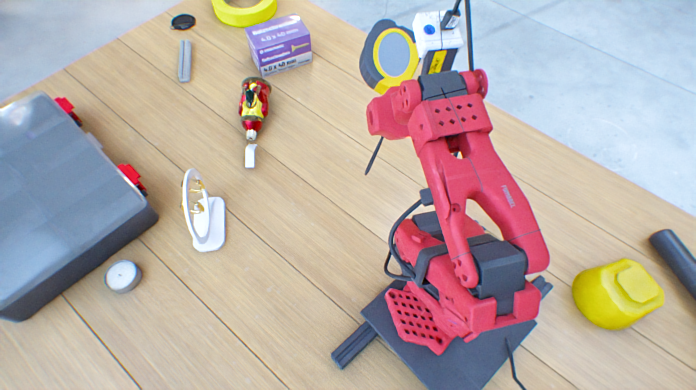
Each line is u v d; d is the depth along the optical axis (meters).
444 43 0.326
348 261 0.505
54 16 1.936
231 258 0.504
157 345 0.451
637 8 2.038
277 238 0.519
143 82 0.656
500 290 0.250
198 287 0.485
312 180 0.565
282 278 0.492
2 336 0.453
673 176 1.522
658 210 0.549
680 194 1.482
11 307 0.432
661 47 1.891
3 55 1.795
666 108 1.697
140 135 0.601
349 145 0.597
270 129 0.611
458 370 0.418
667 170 1.535
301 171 0.572
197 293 0.481
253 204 0.544
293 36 0.629
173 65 0.677
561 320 0.472
